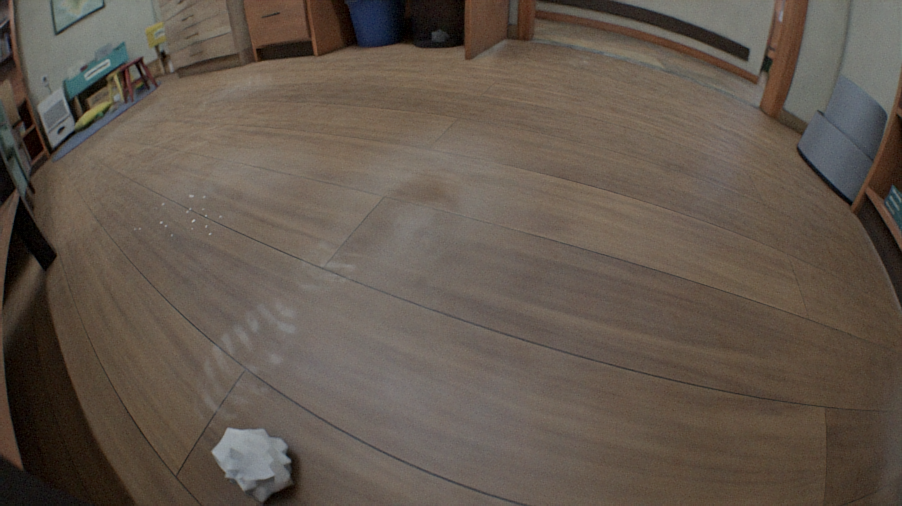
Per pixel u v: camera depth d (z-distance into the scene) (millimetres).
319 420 253
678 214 448
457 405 268
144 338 292
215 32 1236
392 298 350
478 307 341
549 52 1198
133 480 164
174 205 491
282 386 274
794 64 760
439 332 321
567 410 259
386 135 620
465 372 290
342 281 366
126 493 150
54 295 315
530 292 353
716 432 217
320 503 199
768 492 149
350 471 222
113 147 836
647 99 843
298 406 261
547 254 393
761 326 292
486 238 412
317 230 429
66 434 158
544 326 323
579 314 331
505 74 918
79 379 223
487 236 416
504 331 320
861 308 264
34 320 261
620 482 205
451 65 991
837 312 276
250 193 500
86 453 157
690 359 279
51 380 201
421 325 327
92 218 488
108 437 187
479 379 285
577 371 285
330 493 207
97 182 628
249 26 1204
